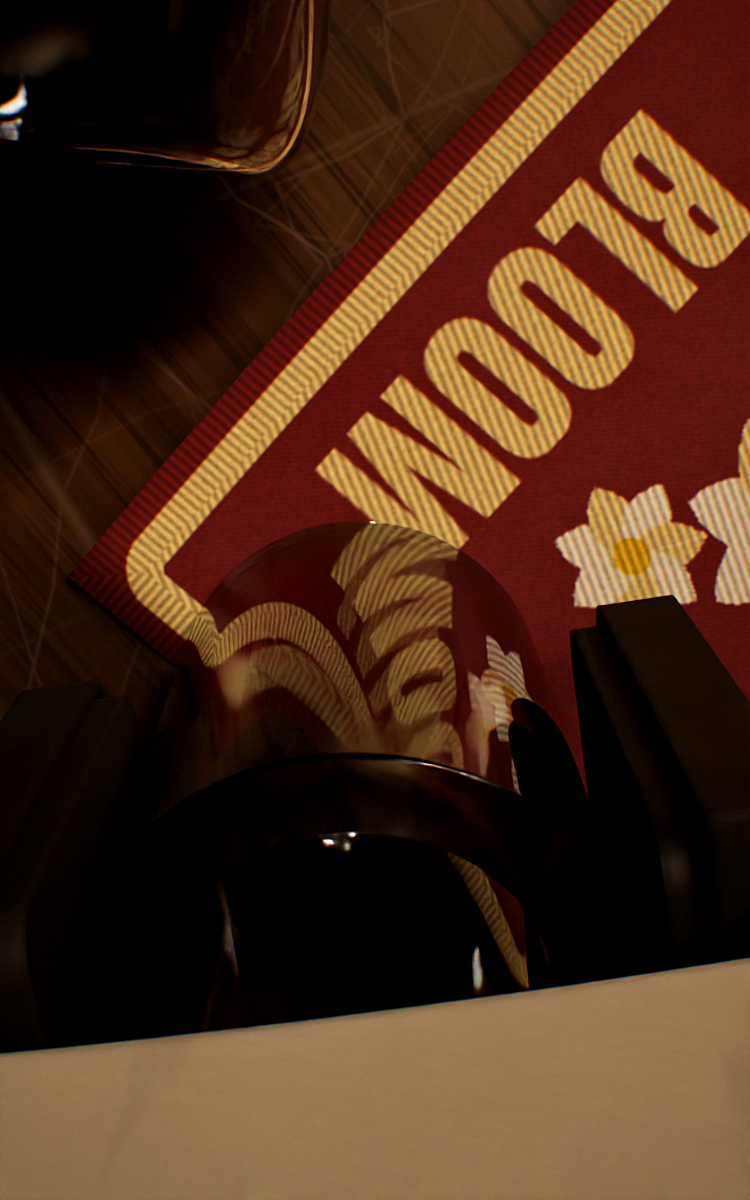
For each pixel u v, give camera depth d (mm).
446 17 115
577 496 124
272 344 121
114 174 119
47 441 124
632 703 89
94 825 91
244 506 124
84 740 98
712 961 72
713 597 126
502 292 120
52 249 120
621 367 121
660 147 117
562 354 121
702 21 114
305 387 122
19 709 102
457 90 117
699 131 116
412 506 124
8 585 127
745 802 70
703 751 77
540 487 124
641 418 122
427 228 118
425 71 117
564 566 125
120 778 100
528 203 118
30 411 123
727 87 115
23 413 123
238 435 123
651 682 88
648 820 74
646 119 116
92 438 124
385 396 122
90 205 119
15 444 124
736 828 69
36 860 80
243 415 122
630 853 85
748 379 121
